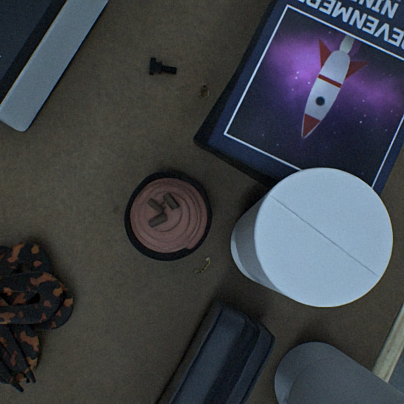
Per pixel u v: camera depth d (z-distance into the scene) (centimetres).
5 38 30.9
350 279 21.5
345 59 35.6
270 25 35.8
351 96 35.3
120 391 36.9
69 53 37.8
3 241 38.0
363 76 35.5
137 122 39.2
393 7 36.1
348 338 37.5
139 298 37.7
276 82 35.3
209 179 38.8
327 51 35.6
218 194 38.6
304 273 21.5
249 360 29.5
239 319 30.3
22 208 38.3
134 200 34.5
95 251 38.0
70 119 39.2
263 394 37.0
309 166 34.7
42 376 37.0
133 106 39.3
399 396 23.1
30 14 31.3
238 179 38.8
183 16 40.2
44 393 36.8
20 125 36.7
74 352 37.2
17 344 34.6
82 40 38.7
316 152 34.8
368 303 37.8
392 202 38.7
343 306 37.8
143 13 40.2
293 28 35.8
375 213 21.8
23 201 38.4
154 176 35.0
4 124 39.1
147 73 39.7
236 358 29.7
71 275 37.8
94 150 38.9
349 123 35.1
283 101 35.2
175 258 34.4
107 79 39.6
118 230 38.2
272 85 35.3
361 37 35.8
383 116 35.2
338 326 37.6
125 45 39.9
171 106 39.4
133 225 34.1
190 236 33.5
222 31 40.1
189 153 39.0
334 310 37.8
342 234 21.7
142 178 38.7
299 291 21.4
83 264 37.9
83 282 37.8
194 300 37.7
